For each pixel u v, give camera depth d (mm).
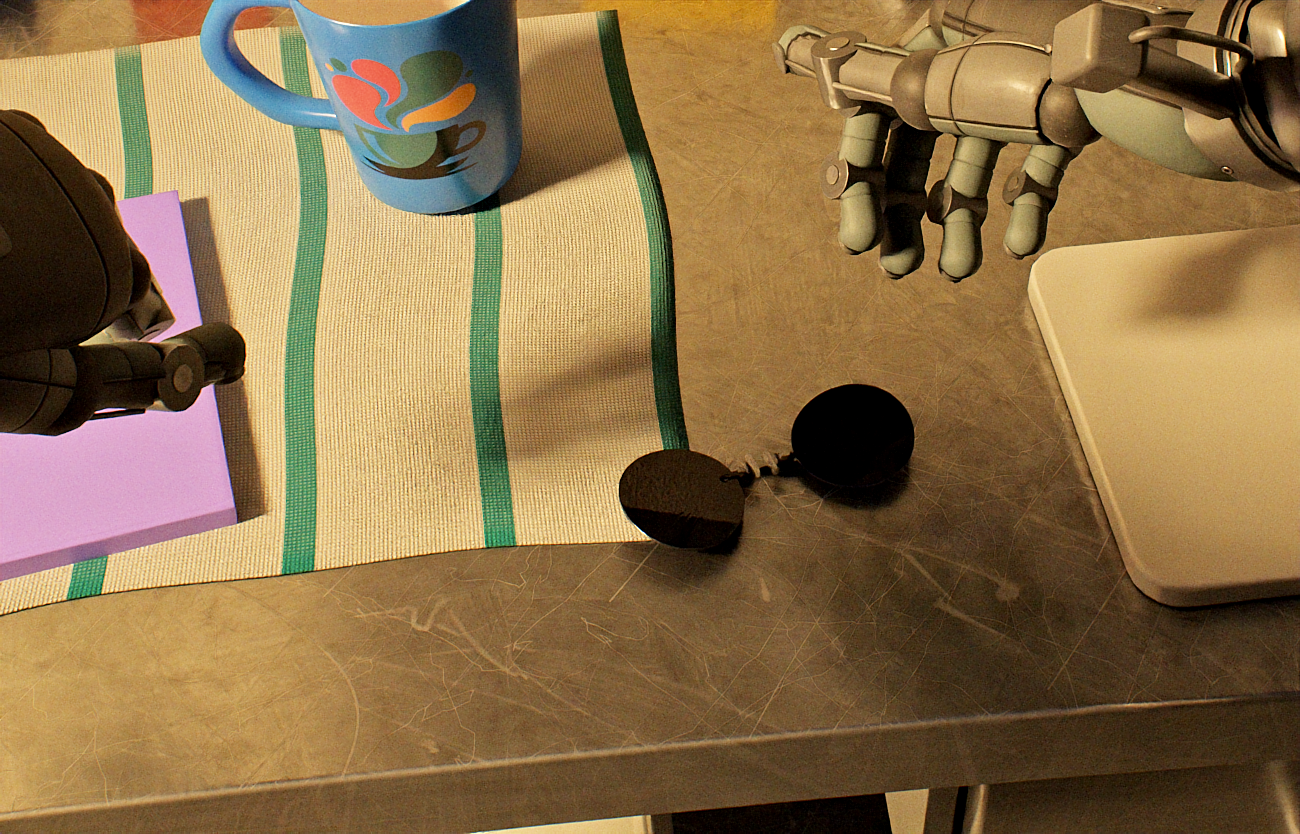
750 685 781
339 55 880
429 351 890
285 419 861
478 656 786
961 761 789
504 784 763
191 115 988
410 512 830
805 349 898
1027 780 803
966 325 912
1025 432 871
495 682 779
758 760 774
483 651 788
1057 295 910
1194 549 818
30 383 620
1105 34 591
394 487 838
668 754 765
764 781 782
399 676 779
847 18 1057
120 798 743
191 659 782
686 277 926
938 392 884
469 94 900
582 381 880
